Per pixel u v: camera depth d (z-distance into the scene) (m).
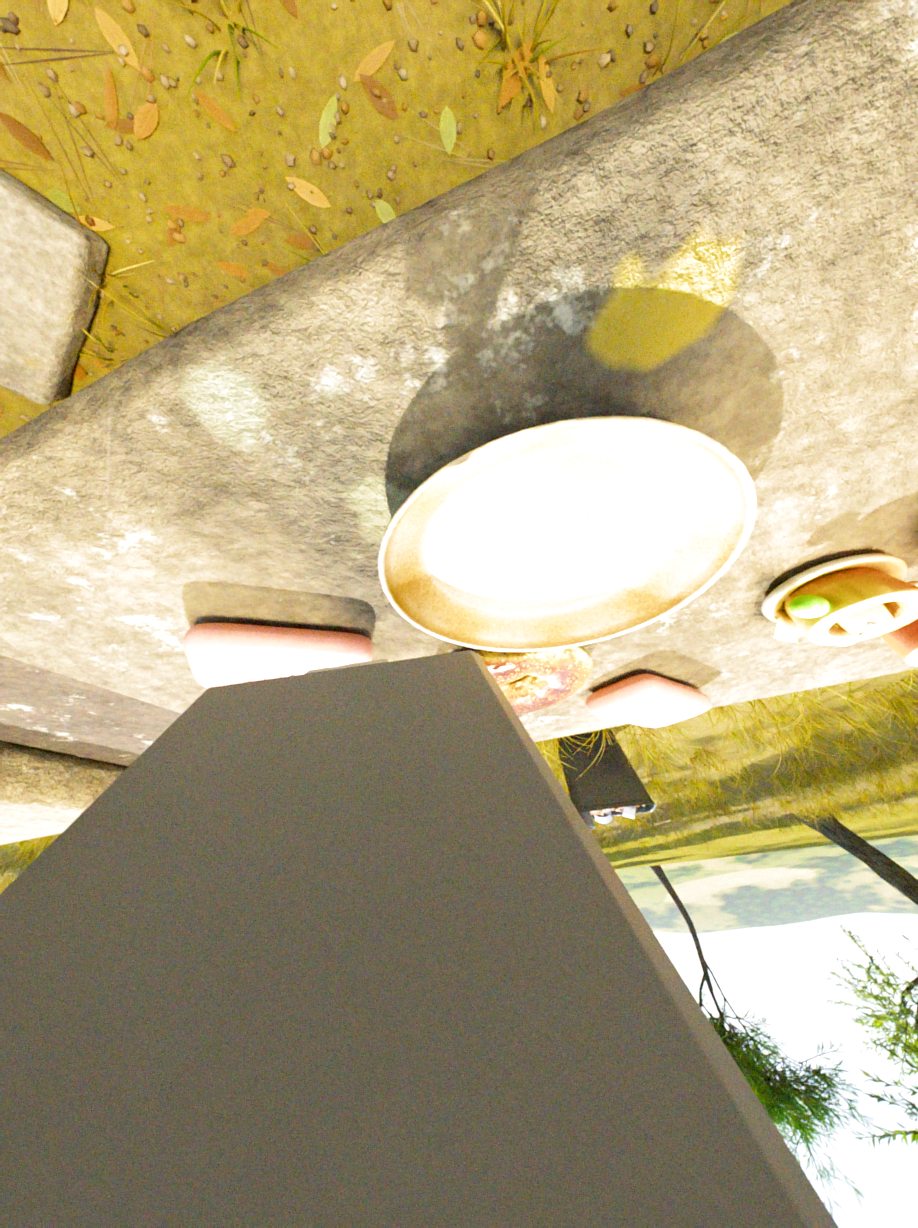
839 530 0.194
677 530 0.178
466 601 0.210
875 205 0.099
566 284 0.108
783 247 0.105
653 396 0.134
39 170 0.478
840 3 0.078
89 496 0.147
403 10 0.412
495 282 0.106
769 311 0.116
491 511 0.163
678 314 0.115
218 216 0.519
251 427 0.132
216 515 0.158
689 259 0.105
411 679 0.061
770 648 0.288
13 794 0.450
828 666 0.321
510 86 0.455
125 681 0.256
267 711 0.056
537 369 0.124
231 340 0.113
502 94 0.458
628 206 0.096
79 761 0.519
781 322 0.119
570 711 0.357
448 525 0.167
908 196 0.099
